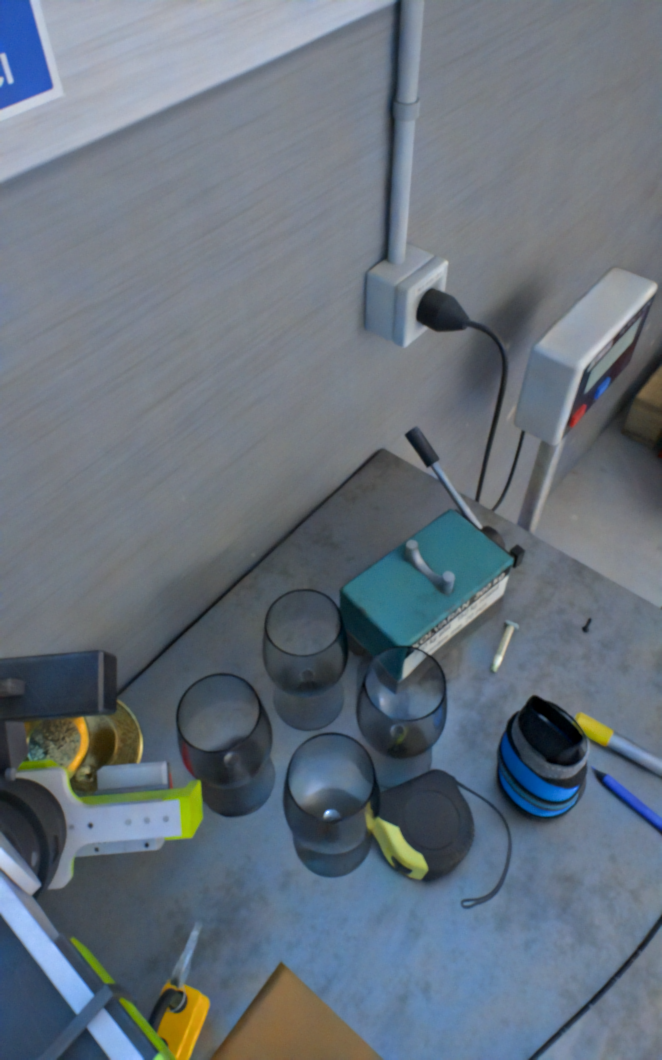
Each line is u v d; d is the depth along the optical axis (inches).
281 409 30.43
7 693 13.97
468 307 39.98
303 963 24.99
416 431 32.54
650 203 56.89
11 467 20.91
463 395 45.88
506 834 27.55
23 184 17.10
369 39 23.72
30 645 25.35
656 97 46.60
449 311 30.12
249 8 19.57
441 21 26.13
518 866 26.87
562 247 46.68
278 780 28.76
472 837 25.79
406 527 36.41
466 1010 24.18
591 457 85.33
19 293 18.41
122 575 27.50
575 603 33.73
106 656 14.92
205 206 21.78
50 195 17.76
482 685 31.23
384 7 23.54
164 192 20.36
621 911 25.98
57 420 21.38
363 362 33.89
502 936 25.49
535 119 35.34
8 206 17.08
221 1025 23.92
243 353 26.63
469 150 31.98
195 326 23.98
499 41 29.63
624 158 47.52
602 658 32.02
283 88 21.89
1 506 21.32
